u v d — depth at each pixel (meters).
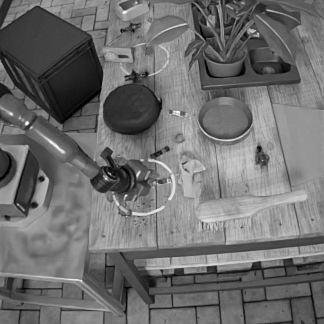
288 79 1.167
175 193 1.055
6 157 1.105
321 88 1.206
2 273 1.148
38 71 1.957
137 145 1.157
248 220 0.963
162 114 1.212
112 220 1.031
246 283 1.497
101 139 1.184
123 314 1.610
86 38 2.057
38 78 1.955
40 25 2.188
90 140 1.390
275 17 1.000
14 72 2.254
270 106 1.185
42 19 2.221
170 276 1.617
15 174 1.129
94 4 2.959
